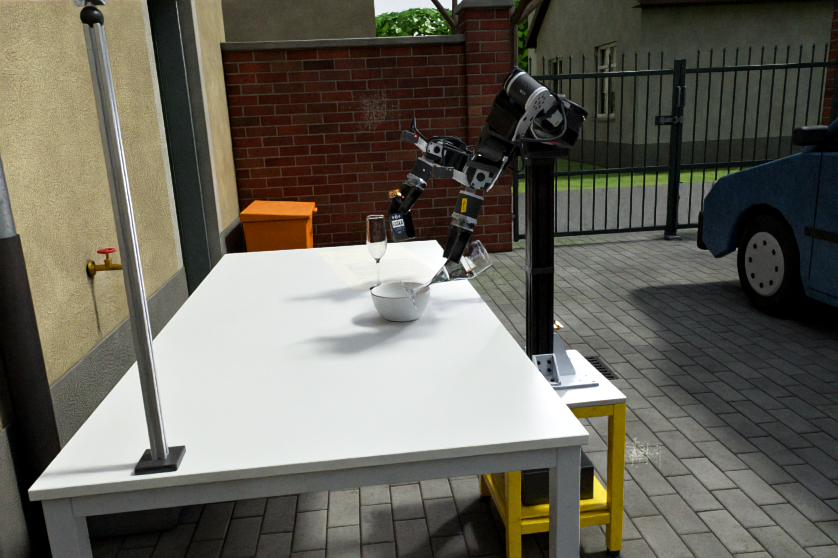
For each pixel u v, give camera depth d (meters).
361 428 1.092
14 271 1.692
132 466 1.007
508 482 1.735
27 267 1.952
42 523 1.845
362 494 2.194
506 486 1.755
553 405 1.144
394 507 2.115
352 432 1.080
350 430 1.087
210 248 4.712
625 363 3.204
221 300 1.920
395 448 1.022
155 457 0.998
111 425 1.148
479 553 1.877
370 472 1.023
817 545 1.858
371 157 5.571
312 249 2.607
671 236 6.005
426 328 1.585
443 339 1.502
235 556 1.915
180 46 4.354
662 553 1.843
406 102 5.494
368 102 5.467
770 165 3.637
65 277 2.196
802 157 3.378
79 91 2.419
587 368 1.921
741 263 4.009
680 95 5.750
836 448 2.353
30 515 1.864
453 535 1.966
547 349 1.837
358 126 5.501
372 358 1.405
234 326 1.670
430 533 1.976
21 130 1.975
